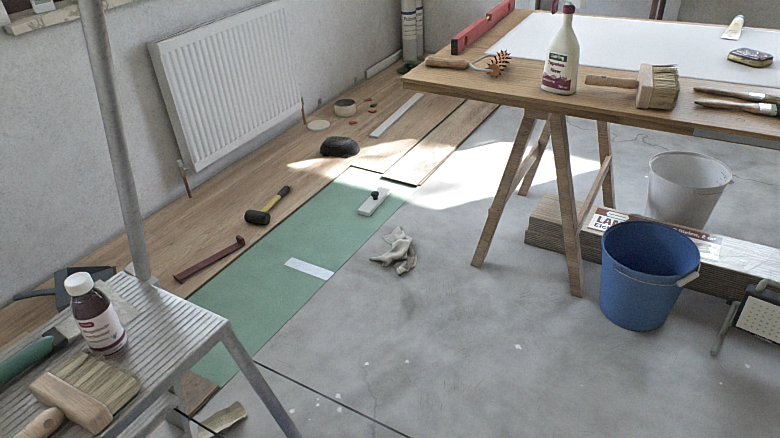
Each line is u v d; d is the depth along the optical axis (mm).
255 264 2136
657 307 1658
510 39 1861
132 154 2311
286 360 1728
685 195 1966
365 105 3355
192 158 2477
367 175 2659
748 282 1758
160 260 2180
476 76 1595
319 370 1688
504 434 1472
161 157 2443
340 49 3399
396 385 1625
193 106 2401
